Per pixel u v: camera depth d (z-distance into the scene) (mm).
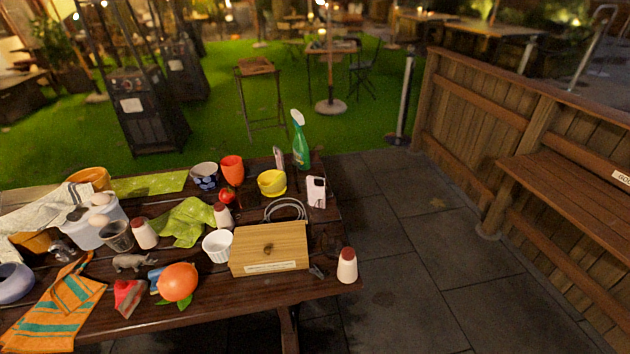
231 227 934
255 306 722
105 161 2832
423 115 2467
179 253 864
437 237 1827
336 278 771
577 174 1153
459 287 1529
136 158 2833
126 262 785
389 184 2322
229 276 789
